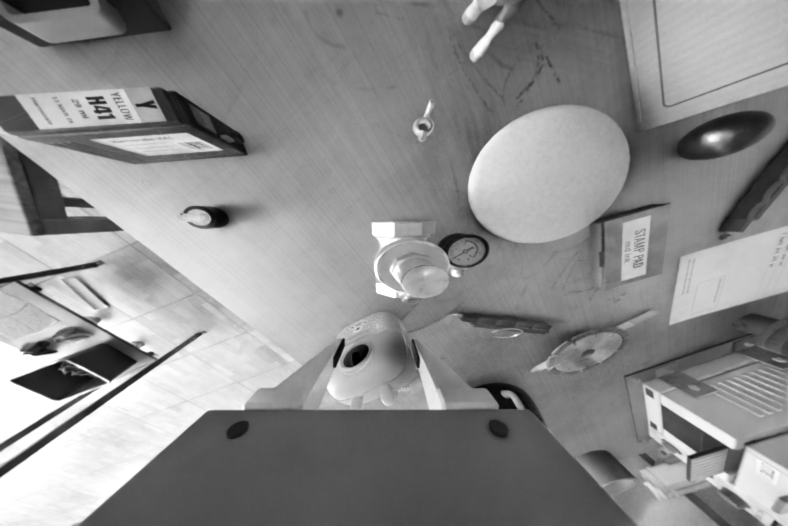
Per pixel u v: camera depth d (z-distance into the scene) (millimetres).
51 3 103
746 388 280
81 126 98
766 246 247
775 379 278
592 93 164
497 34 143
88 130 100
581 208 183
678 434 328
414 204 184
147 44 128
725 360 316
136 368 939
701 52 130
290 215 177
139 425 1387
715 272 256
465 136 167
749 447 237
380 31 136
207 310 1099
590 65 156
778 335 260
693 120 180
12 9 102
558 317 259
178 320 1104
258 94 143
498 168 164
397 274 117
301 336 229
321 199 174
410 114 157
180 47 130
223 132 131
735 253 247
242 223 175
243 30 129
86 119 97
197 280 191
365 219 185
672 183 202
